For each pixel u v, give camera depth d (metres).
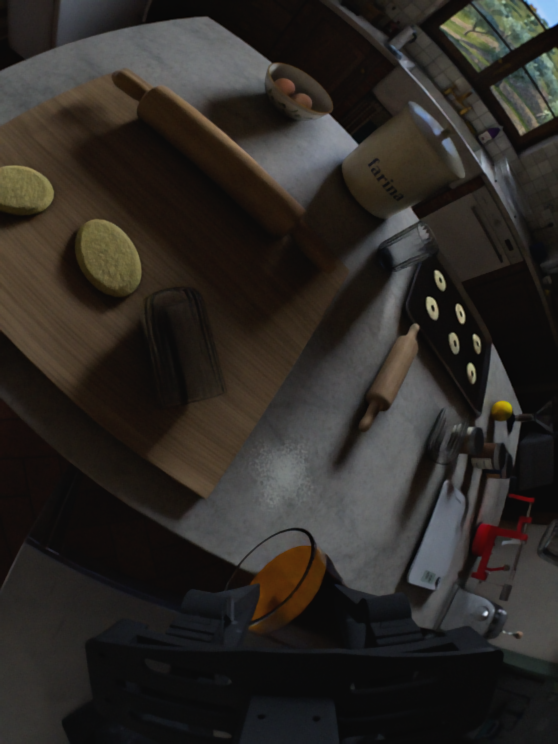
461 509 0.525
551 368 1.869
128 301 0.290
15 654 0.149
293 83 0.487
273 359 0.359
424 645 0.067
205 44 0.438
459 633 0.067
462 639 0.063
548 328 1.679
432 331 0.576
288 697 0.055
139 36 0.366
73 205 0.273
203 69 0.420
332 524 0.380
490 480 0.652
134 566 0.961
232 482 0.326
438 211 1.699
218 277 0.343
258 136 0.444
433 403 0.540
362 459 0.425
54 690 0.152
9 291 0.231
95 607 0.214
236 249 0.361
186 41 0.416
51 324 0.249
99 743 0.123
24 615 0.174
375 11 1.099
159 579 0.993
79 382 0.254
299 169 0.473
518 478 1.472
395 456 0.462
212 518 0.307
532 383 2.124
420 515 0.477
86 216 0.279
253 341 0.351
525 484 1.432
